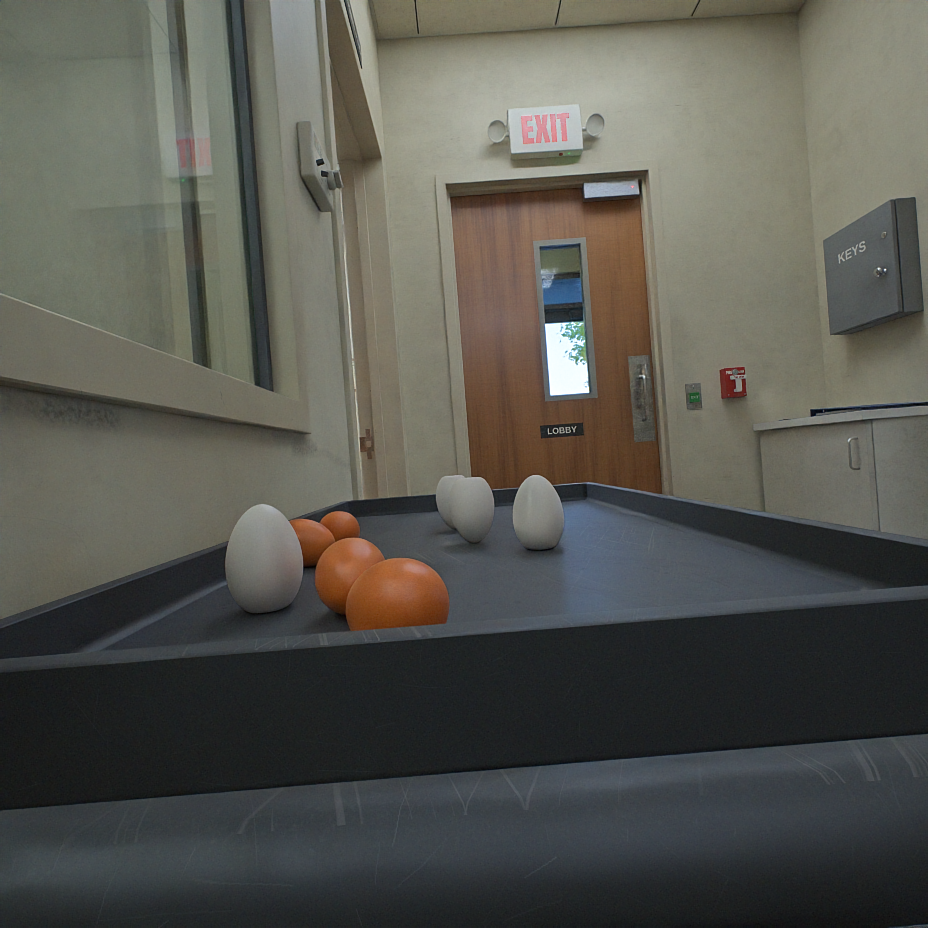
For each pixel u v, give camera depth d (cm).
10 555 26.8
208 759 16.9
